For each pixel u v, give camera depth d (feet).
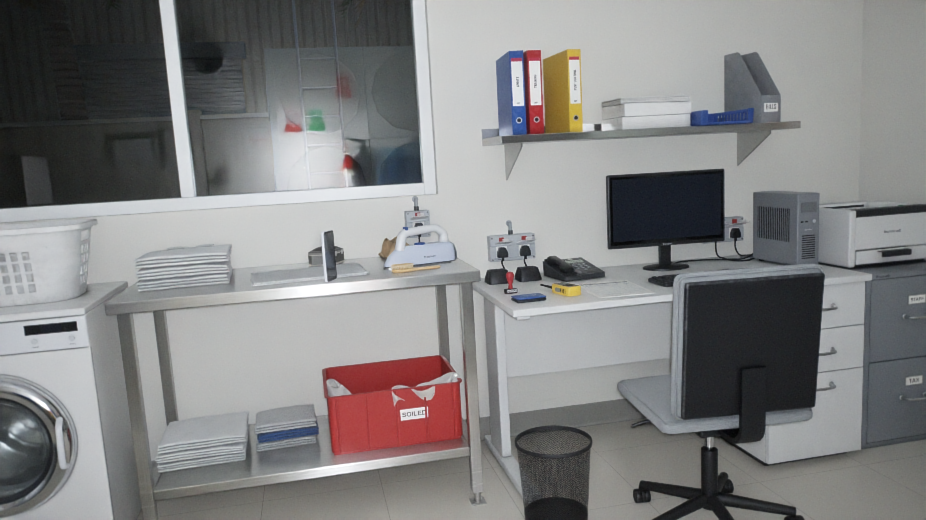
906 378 9.437
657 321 10.238
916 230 9.694
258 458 8.442
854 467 8.945
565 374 10.648
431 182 9.993
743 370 6.521
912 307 9.320
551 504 7.658
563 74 9.239
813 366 6.640
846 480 8.616
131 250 9.137
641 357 10.259
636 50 10.225
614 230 9.855
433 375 9.788
